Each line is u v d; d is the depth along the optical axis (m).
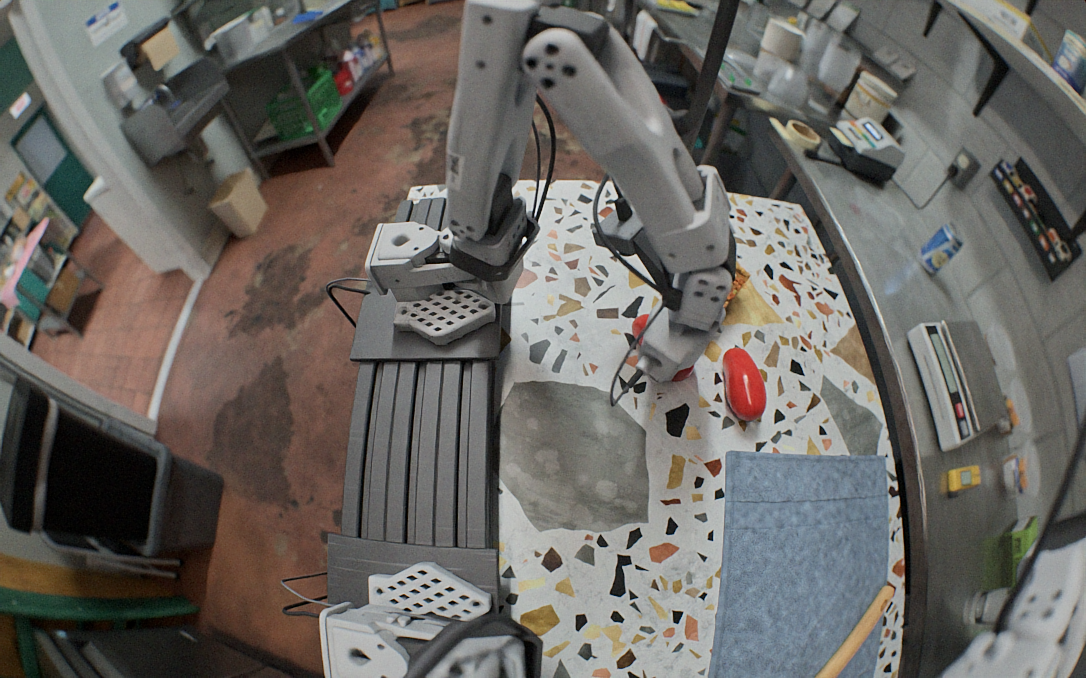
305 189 1.812
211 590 0.876
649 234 0.169
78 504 0.377
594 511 0.292
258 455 1.150
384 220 1.662
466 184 0.170
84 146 0.529
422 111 2.148
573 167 1.836
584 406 0.333
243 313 1.432
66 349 1.312
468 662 0.096
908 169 0.635
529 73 0.110
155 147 0.872
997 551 0.237
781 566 0.259
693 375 0.347
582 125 0.124
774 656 0.219
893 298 0.461
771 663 0.216
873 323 0.461
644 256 0.256
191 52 0.917
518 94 0.151
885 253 0.509
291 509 1.073
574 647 0.240
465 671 0.092
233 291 1.491
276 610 0.895
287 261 1.563
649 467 0.309
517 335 0.363
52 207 1.459
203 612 0.822
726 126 0.787
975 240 0.447
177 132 0.862
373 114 2.174
